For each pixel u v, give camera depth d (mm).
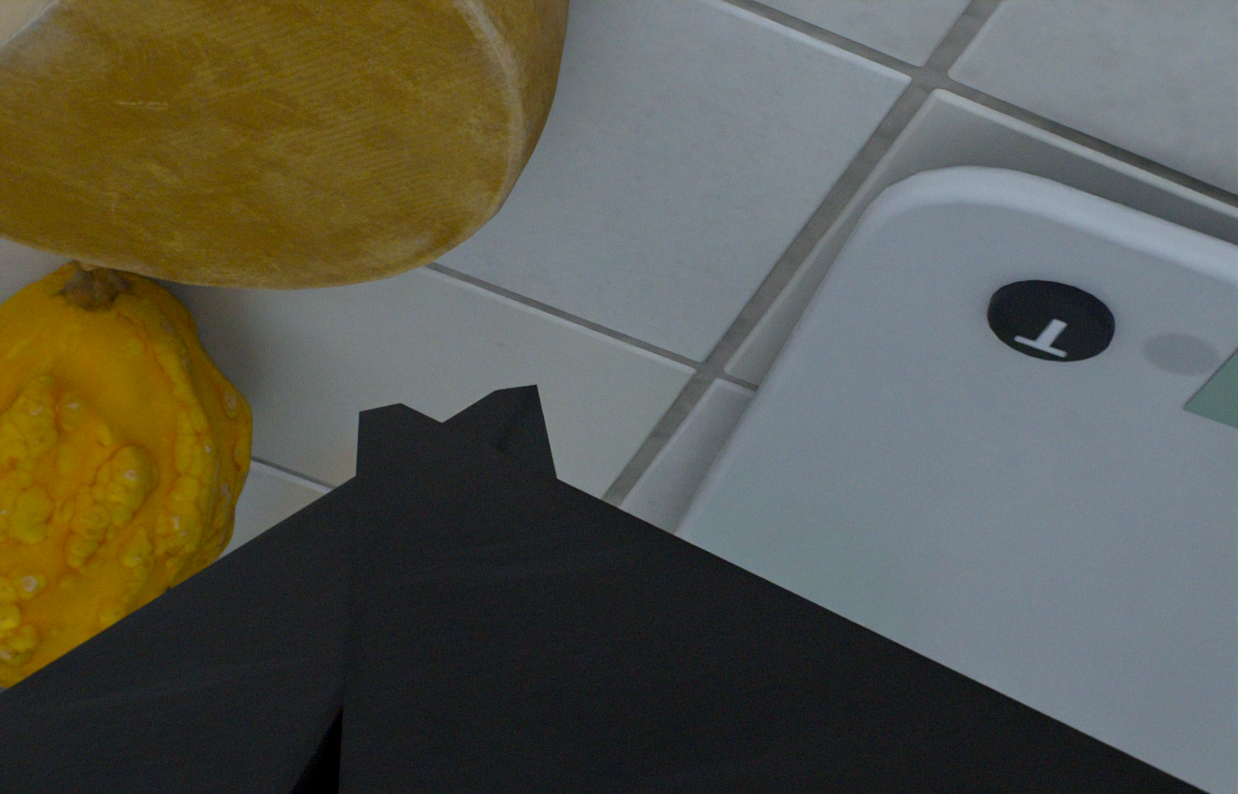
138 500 437
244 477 466
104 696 68
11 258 474
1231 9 335
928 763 54
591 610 67
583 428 478
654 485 490
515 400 93
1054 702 486
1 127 375
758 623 64
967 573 449
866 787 53
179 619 73
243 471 465
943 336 384
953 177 354
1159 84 352
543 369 462
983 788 52
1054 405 393
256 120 356
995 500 424
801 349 397
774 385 409
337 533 79
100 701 67
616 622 66
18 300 448
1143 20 341
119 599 443
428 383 477
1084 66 352
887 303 380
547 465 95
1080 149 369
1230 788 501
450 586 72
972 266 366
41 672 71
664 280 426
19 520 430
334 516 81
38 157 381
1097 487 412
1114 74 352
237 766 61
